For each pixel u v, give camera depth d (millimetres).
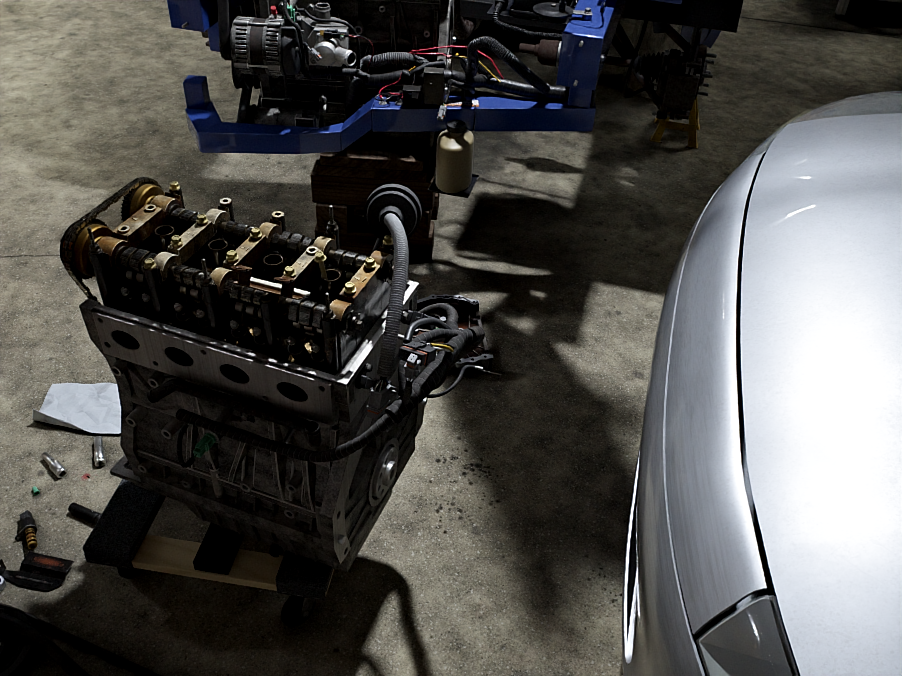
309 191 2799
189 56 3577
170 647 1571
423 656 1577
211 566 1548
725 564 967
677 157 3072
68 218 2625
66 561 1686
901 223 1302
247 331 1270
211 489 1503
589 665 1576
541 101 2154
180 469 1476
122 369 1360
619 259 2572
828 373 1092
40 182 2777
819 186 1467
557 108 2127
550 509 1846
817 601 880
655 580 1078
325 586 1526
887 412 1021
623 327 2327
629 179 2939
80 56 3535
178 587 1666
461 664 1568
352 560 1552
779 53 3852
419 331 2272
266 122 2183
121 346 1315
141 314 1345
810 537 933
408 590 1681
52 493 1827
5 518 1774
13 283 2370
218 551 1568
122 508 1633
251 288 1225
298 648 1579
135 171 2853
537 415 2060
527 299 2405
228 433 1293
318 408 1228
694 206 2821
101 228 1295
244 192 2779
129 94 3286
